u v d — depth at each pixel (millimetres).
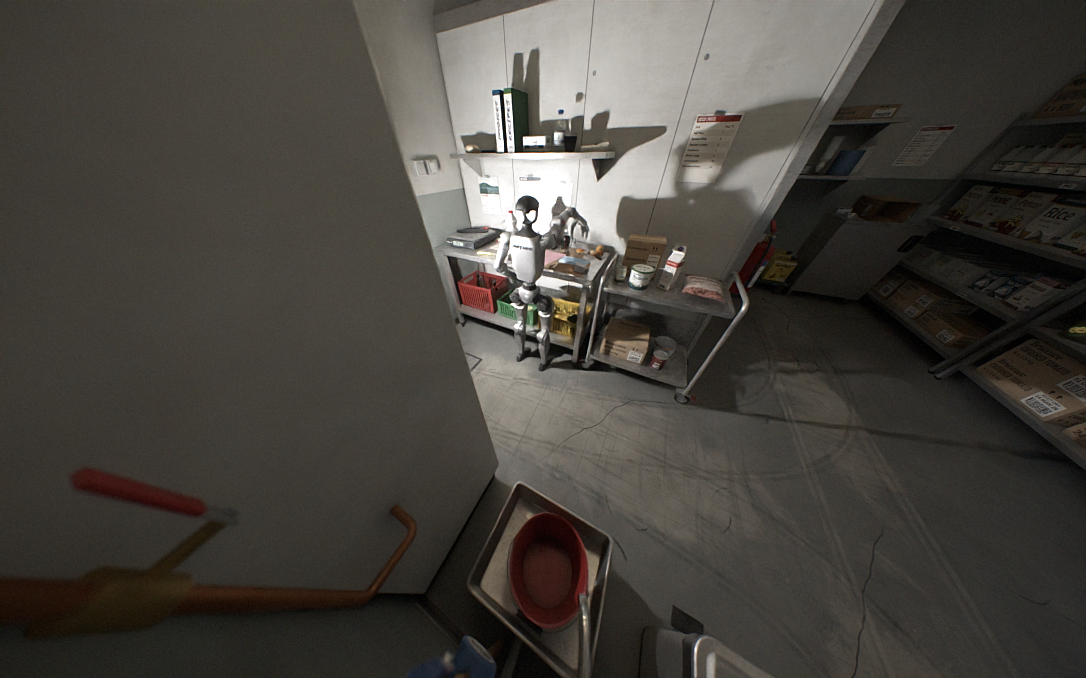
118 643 250
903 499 1209
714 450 1416
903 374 1870
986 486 1250
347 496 469
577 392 1767
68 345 191
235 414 291
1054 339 1377
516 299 1625
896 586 970
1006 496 1214
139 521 248
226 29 214
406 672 527
